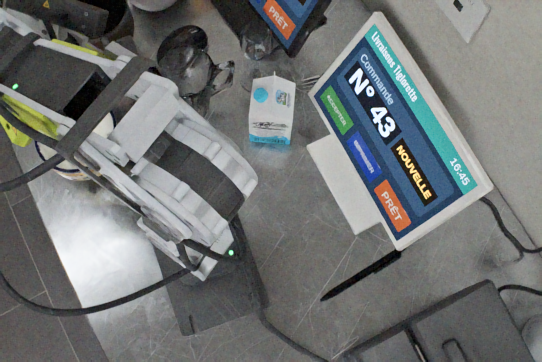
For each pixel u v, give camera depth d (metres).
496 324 0.663
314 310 0.793
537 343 0.721
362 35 0.719
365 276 0.800
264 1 0.846
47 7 0.634
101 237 0.826
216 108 0.889
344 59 0.754
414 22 0.856
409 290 0.801
